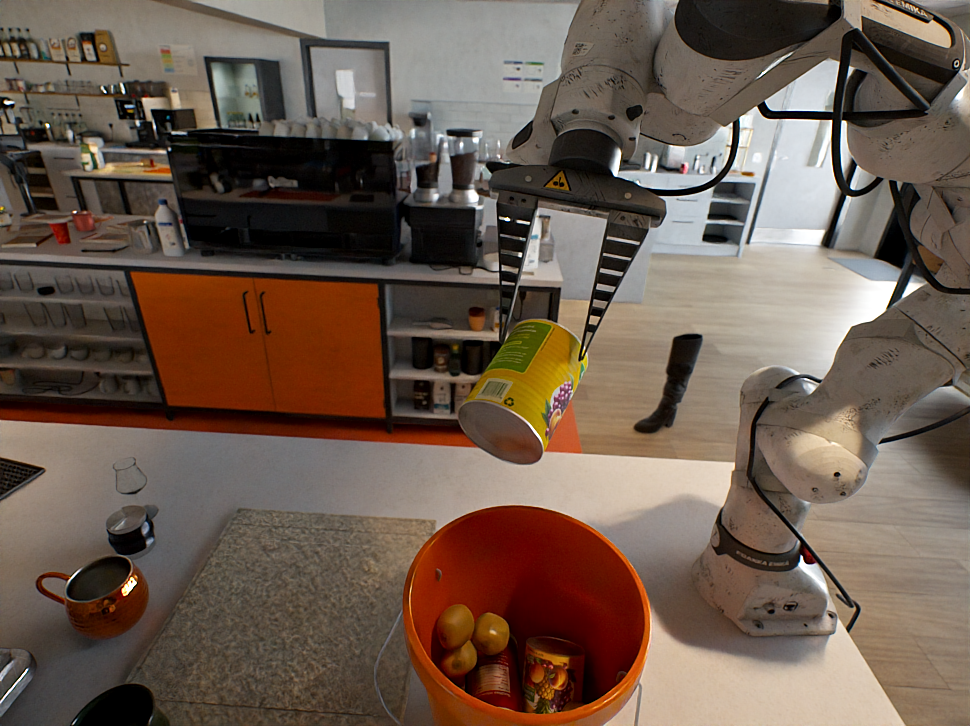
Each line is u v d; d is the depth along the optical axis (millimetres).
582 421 2946
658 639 809
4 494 1024
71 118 6376
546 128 471
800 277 5528
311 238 2608
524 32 5744
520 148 509
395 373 2627
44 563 892
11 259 2411
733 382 3418
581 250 4464
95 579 804
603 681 625
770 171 6383
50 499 1026
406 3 5671
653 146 6215
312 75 6118
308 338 2533
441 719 538
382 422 2741
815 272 5712
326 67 6089
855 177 6264
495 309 2501
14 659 715
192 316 2508
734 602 834
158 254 2465
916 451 2807
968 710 1606
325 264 2423
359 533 972
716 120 486
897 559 2132
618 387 3304
